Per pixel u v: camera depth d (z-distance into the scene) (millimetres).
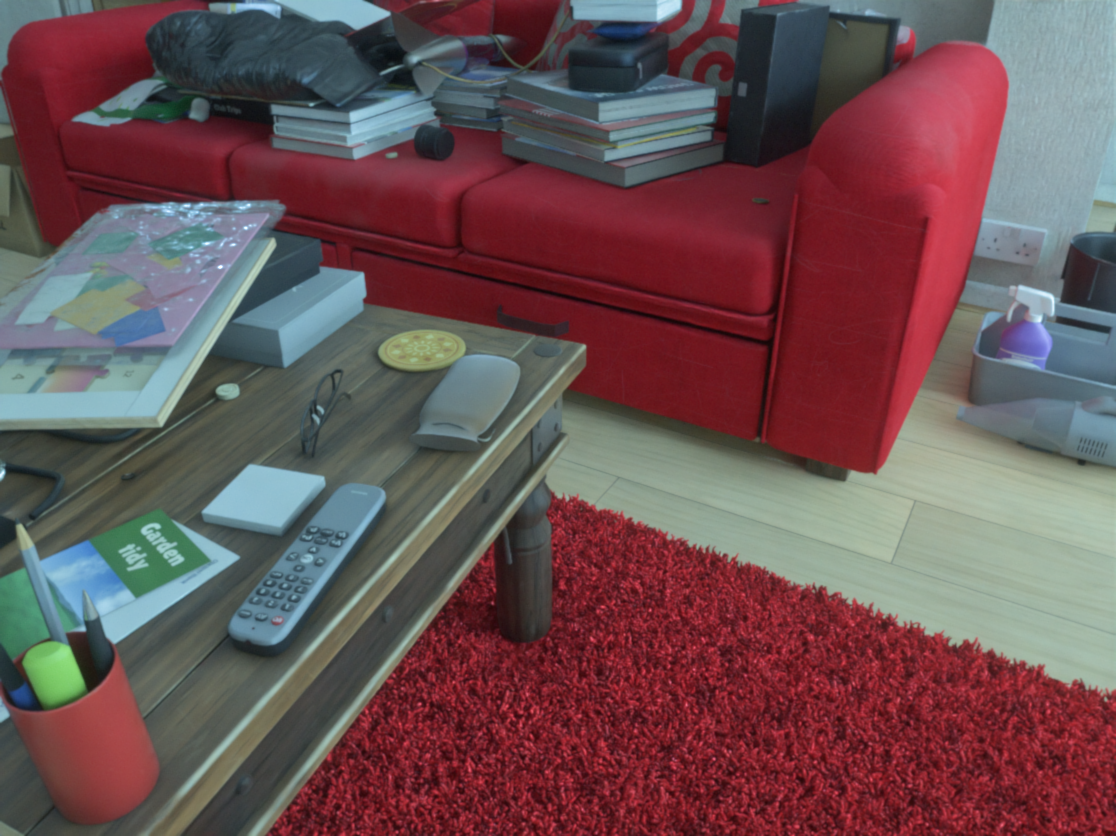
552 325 1625
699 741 1062
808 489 1544
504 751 1036
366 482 802
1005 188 2060
